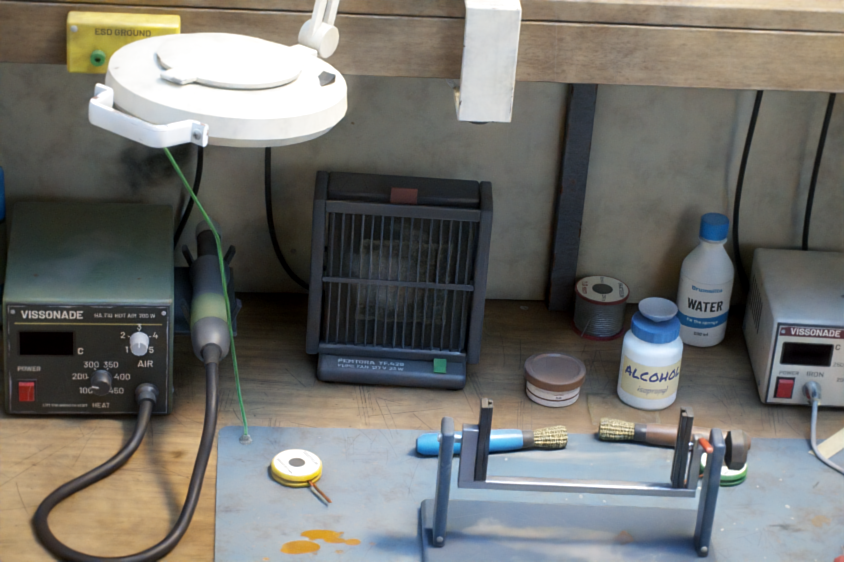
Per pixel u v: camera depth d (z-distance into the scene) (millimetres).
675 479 1905
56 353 2038
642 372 2136
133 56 1571
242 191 2239
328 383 2160
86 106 2183
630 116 2225
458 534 1943
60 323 2024
